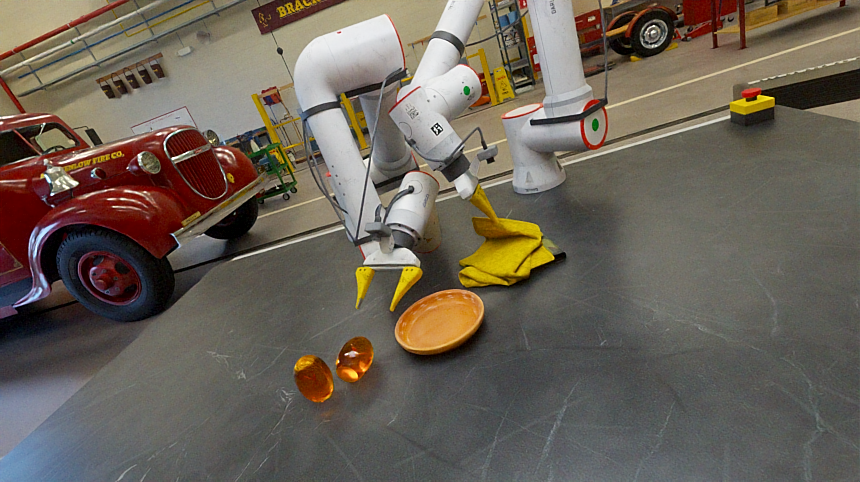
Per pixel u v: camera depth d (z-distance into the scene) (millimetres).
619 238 790
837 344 457
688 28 8065
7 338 4688
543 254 784
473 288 802
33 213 3836
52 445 796
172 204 3604
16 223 3796
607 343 567
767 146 926
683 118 3835
